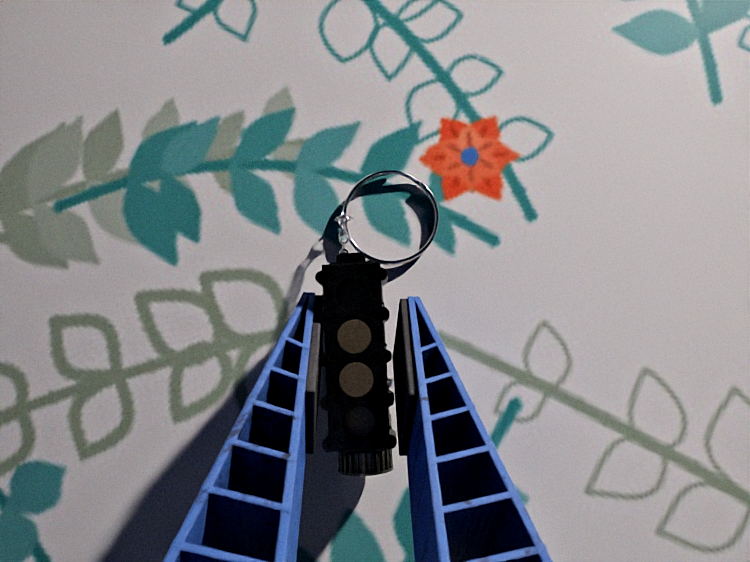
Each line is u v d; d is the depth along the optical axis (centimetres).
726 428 14.8
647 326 15.1
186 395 15.3
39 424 15.3
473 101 16.1
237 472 10.2
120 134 16.3
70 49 16.6
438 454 11.3
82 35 16.7
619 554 14.5
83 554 14.9
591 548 14.5
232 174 16.0
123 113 16.4
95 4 16.8
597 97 16.0
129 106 16.4
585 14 16.3
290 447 9.7
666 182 15.6
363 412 12.8
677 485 14.6
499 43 16.3
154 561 14.8
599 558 14.5
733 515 14.5
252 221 15.8
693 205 15.5
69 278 15.8
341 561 14.6
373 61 16.3
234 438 9.7
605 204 15.6
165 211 16.0
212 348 15.4
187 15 16.7
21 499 15.1
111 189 16.1
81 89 16.5
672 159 15.7
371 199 15.8
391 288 15.5
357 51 16.4
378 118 16.1
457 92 16.1
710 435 14.8
